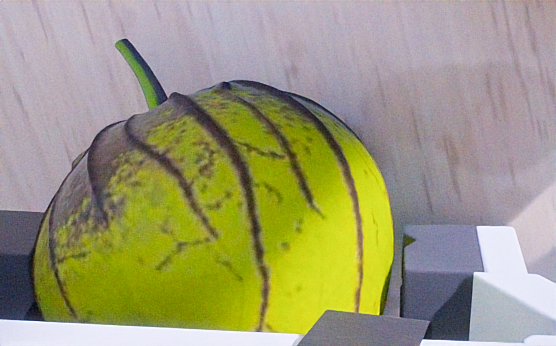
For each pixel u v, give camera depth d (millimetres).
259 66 144
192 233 106
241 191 108
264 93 121
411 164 144
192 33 145
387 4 137
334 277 112
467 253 122
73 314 113
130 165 111
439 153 143
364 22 139
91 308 111
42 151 157
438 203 145
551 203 141
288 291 109
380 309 122
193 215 107
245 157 109
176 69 147
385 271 122
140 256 107
